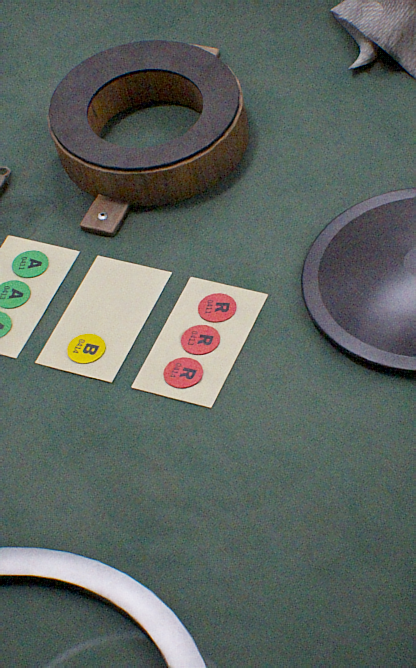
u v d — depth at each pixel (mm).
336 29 1241
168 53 1185
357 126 1176
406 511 977
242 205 1144
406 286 1049
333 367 1049
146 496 1008
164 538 988
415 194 1115
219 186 1158
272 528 982
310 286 1078
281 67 1224
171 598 962
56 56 1264
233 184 1157
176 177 1128
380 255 1070
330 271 1079
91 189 1160
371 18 1209
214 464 1015
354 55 1221
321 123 1183
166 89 1203
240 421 1033
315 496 992
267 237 1123
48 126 1218
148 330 1087
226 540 981
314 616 943
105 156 1129
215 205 1147
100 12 1288
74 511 1008
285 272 1102
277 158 1167
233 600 956
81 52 1263
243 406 1039
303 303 1084
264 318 1080
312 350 1059
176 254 1124
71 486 1019
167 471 1017
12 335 1098
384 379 1038
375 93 1194
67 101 1168
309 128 1181
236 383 1051
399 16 1186
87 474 1023
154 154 1126
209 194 1155
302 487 997
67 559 974
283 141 1177
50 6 1300
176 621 939
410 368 1028
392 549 963
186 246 1128
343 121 1181
